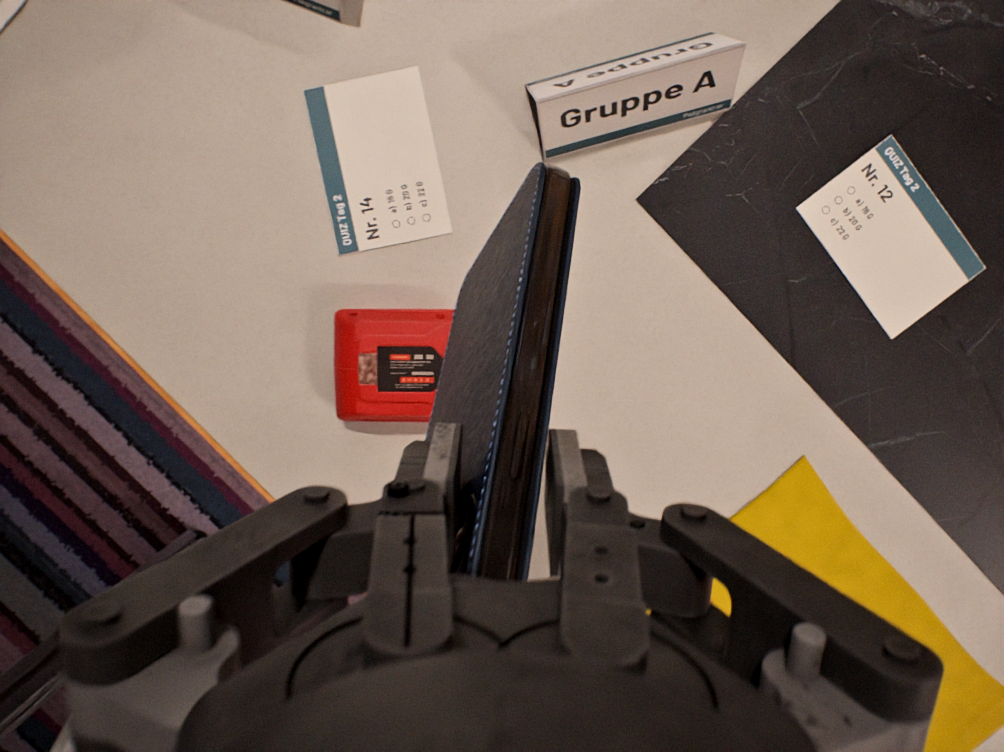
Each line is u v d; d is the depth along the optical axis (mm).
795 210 512
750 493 534
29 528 1301
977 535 535
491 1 501
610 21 502
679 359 525
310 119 508
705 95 485
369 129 508
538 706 69
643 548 158
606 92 459
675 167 510
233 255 519
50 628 1320
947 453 529
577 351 524
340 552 157
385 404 497
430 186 512
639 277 519
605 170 512
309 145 511
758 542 151
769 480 533
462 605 128
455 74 506
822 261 516
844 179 508
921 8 498
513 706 68
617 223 515
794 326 520
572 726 67
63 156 512
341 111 507
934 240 512
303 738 70
